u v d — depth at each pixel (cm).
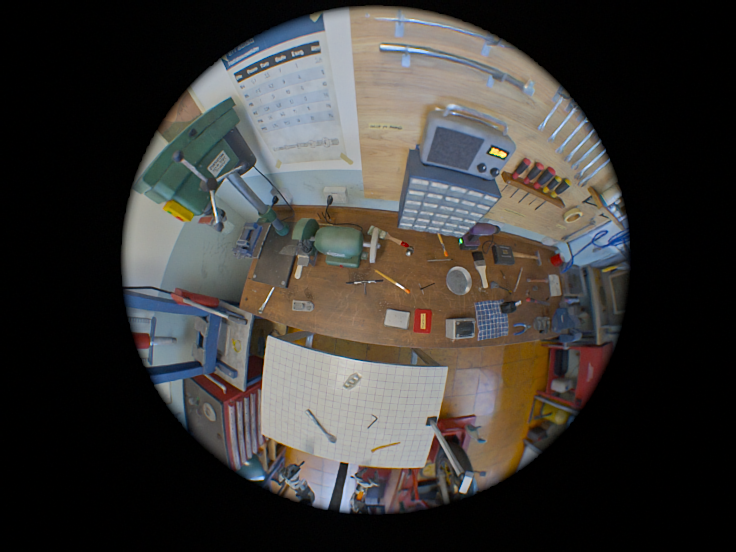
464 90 22.0
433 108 29.0
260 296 69.1
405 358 135.7
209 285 76.1
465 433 82.9
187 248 57.2
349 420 56.2
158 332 33.7
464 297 69.4
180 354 44.9
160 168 11.7
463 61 14.2
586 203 32.9
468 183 37.9
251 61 14.8
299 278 72.9
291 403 58.0
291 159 52.6
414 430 53.5
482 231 59.4
